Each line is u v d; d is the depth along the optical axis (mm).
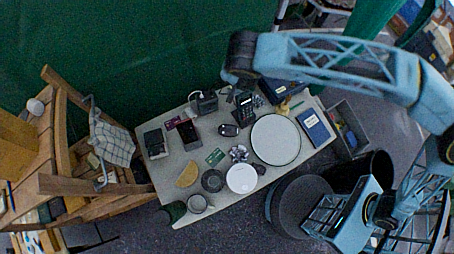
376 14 472
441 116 84
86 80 497
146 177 852
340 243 431
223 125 754
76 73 440
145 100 856
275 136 783
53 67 345
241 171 594
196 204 675
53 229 524
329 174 1270
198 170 715
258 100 830
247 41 266
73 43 338
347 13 1381
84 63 432
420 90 103
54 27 244
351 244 426
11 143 140
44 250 407
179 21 522
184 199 684
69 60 377
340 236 441
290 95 682
